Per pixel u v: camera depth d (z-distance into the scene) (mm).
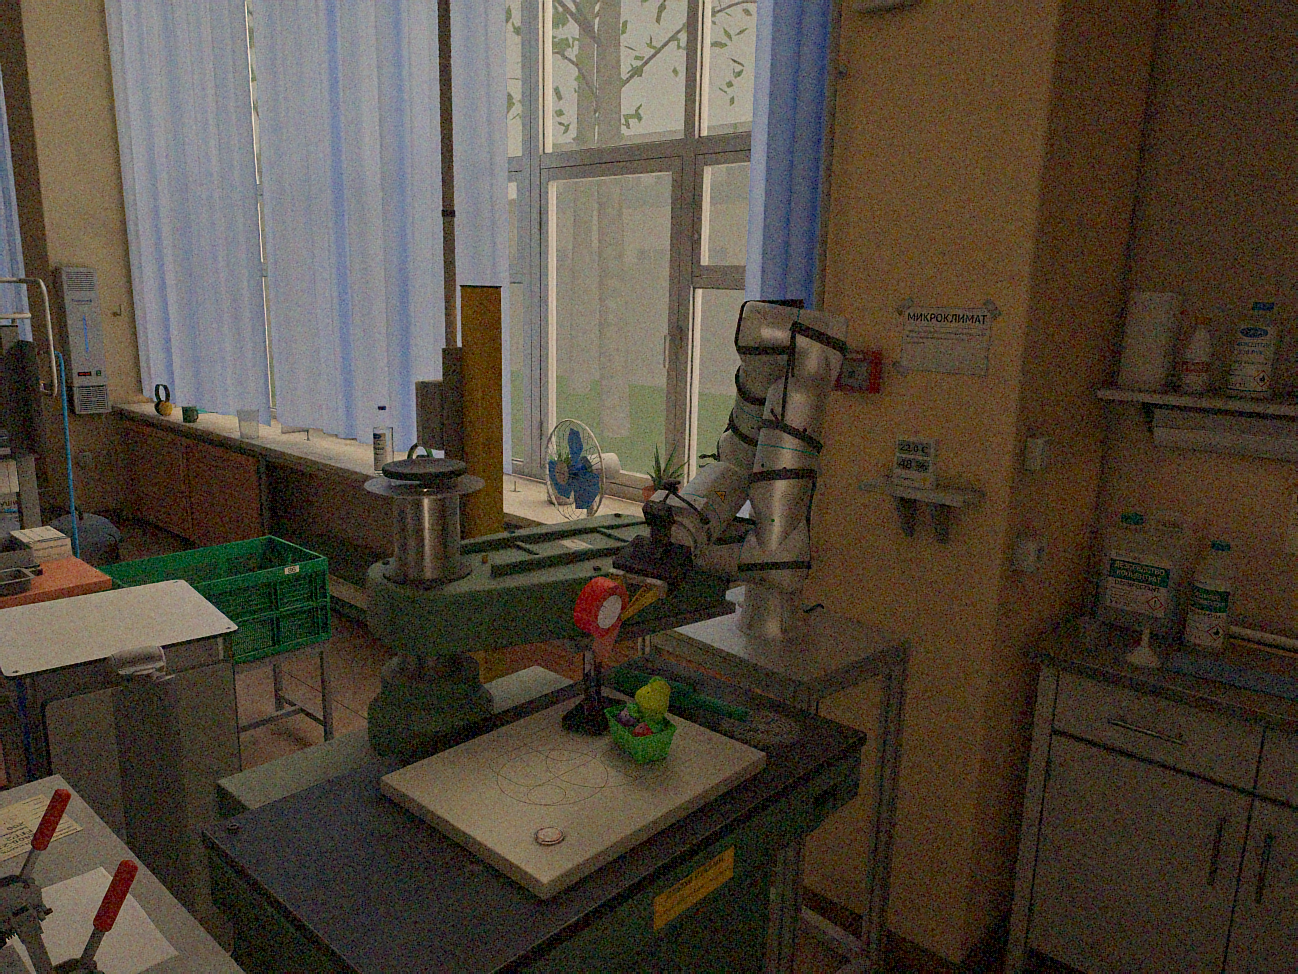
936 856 2237
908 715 2233
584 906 1153
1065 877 2204
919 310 2069
